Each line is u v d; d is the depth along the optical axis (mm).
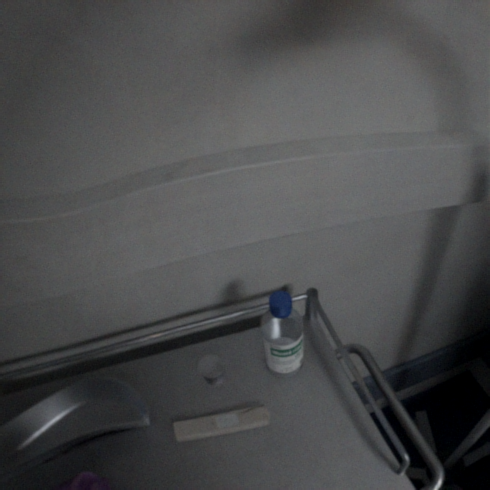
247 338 620
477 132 699
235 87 426
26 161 317
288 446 499
